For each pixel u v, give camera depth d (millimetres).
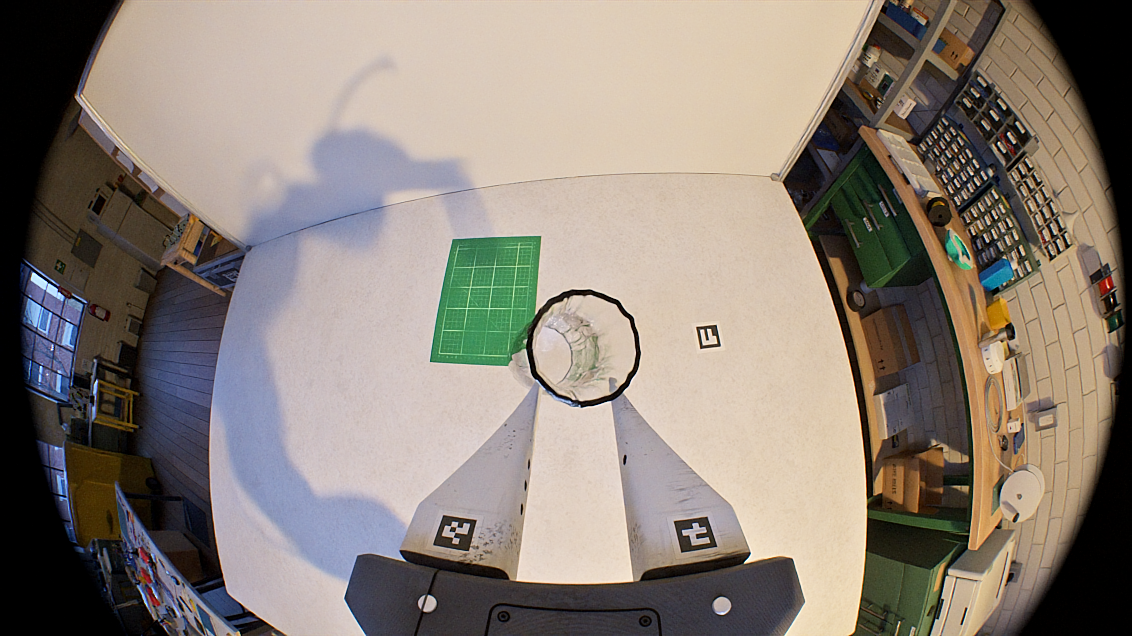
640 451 133
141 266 1696
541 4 355
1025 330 324
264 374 606
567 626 57
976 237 508
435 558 79
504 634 53
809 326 594
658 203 724
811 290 624
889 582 474
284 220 719
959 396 657
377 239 732
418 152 625
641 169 749
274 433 548
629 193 738
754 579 63
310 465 523
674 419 547
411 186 724
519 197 749
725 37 399
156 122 209
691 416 546
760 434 522
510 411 567
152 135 225
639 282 650
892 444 915
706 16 365
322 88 401
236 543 411
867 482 1045
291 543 442
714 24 378
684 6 353
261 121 401
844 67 376
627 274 658
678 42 423
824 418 518
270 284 713
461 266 681
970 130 439
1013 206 329
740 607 55
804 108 520
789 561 66
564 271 667
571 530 482
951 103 474
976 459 320
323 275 705
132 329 1460
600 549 465
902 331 957
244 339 649
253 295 704
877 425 964
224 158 431
